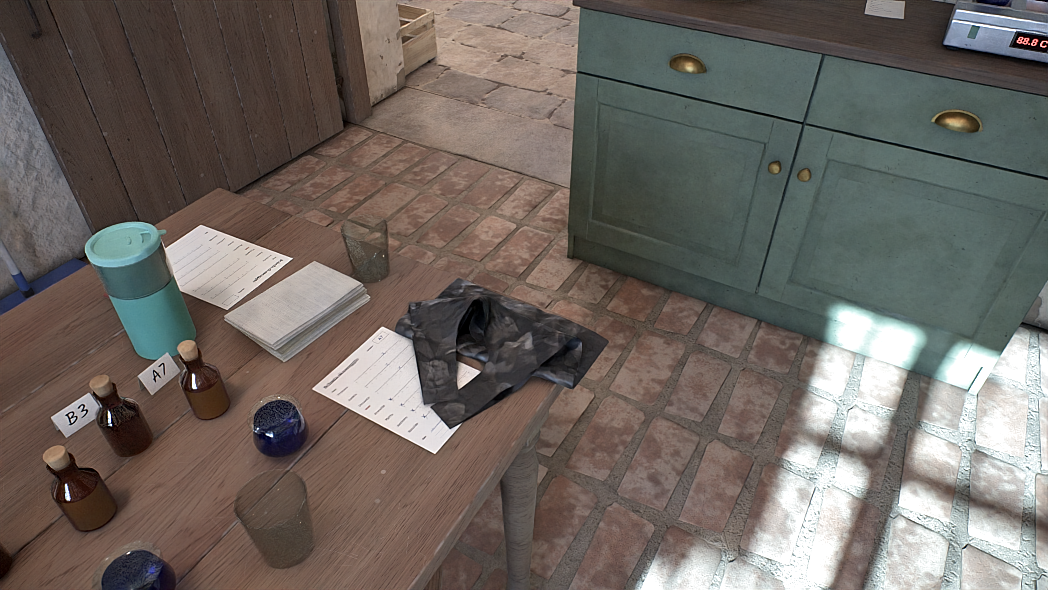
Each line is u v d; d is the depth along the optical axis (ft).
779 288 6.877
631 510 5.634
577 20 13.923
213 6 7.865
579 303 7.524
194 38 7.800
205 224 4.197
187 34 7.714
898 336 6.547
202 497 2.791
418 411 3.130
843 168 5.936
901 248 6.065
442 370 3.281
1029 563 5.338
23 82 6.521
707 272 7.185
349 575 2.554
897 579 5.218
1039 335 7.216
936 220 5.791
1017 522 5.590
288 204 8.879
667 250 7.273
